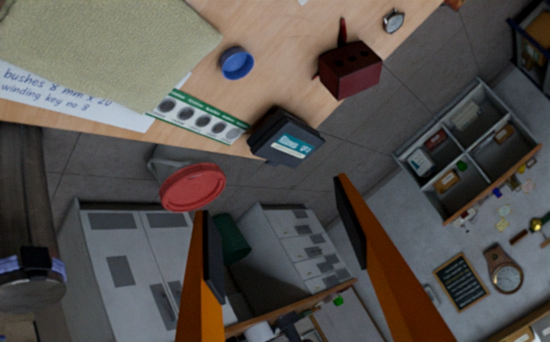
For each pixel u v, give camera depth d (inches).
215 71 15.86
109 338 50.00
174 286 63.72
